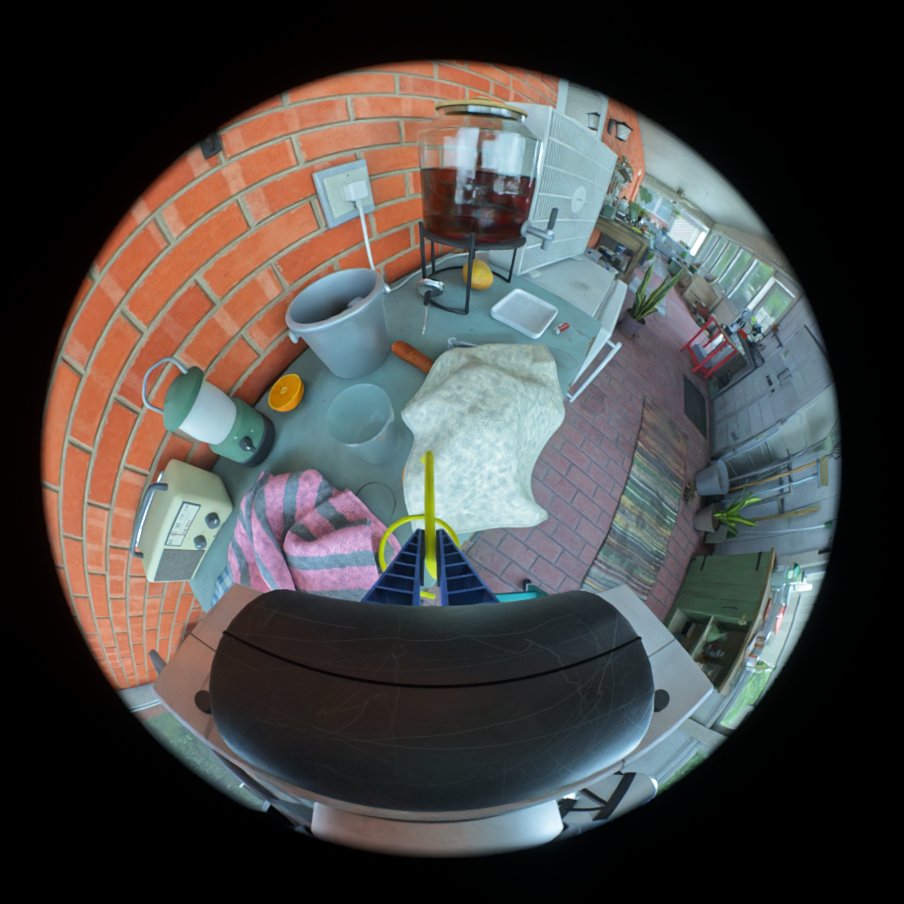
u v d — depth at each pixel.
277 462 0.325
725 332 0.817
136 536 0.124
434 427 0.250
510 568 1.054
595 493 1.146
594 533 1.083
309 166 0.101
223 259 0.137
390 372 0.365
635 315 1.356
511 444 0.243
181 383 0.149
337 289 0.293
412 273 0.457
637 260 1.033
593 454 1.210
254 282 0.209
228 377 0.277
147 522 0.159
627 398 1.323
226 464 0.327
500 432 0.233
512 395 0.240
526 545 1.086
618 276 1.523
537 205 0.264
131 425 0.124
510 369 0.331
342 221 0.230
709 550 0.952
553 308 0.401
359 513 0.281
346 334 0.261
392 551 0.268
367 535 0.251
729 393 1.005
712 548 0.951
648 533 1.051
